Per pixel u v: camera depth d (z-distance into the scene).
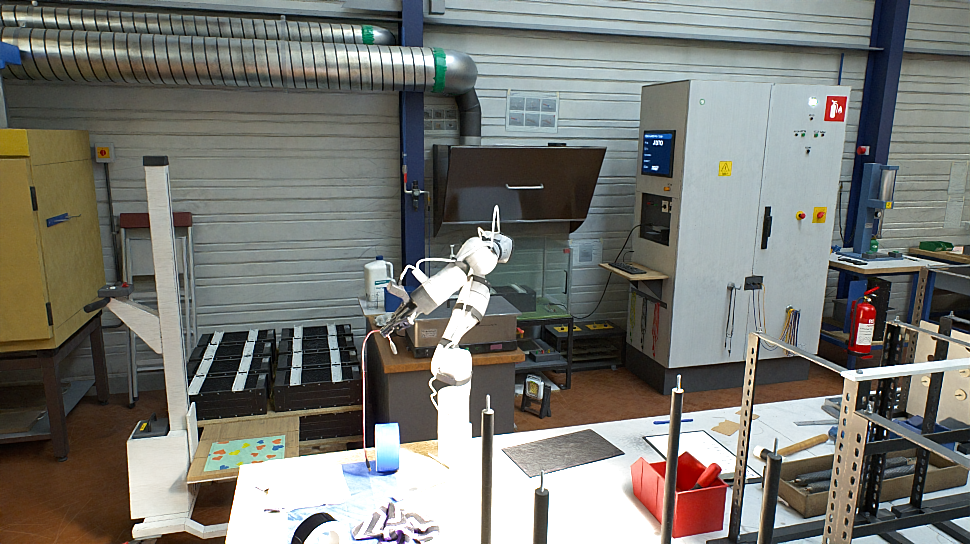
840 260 4.900
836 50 5.478
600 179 5.129
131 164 4.201
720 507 1.573
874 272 4.639
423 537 1.507
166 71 3.694
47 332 3.286
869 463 1.607
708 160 4.202
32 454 3.612
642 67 5.030
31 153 3.164
